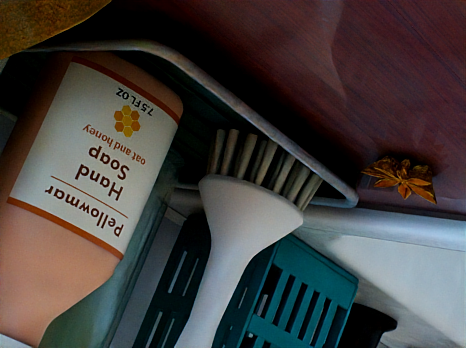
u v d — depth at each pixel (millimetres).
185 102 449
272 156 444
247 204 442
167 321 584
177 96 433
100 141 407
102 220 408
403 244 609
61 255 400
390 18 317
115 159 411
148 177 424
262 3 340
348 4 319
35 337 403
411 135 399
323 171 438
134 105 416
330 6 325
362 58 351
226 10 356
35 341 403
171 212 667
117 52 422
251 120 407
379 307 662
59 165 399
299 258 570
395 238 502
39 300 399
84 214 403
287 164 445
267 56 380
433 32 315
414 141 404
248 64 394
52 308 404
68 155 401
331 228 528
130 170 416
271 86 406
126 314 652
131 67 416
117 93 412
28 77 499
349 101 391
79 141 403
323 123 423
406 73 349
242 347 641
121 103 413
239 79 405
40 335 406
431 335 684
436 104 364
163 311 589
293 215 450
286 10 339
